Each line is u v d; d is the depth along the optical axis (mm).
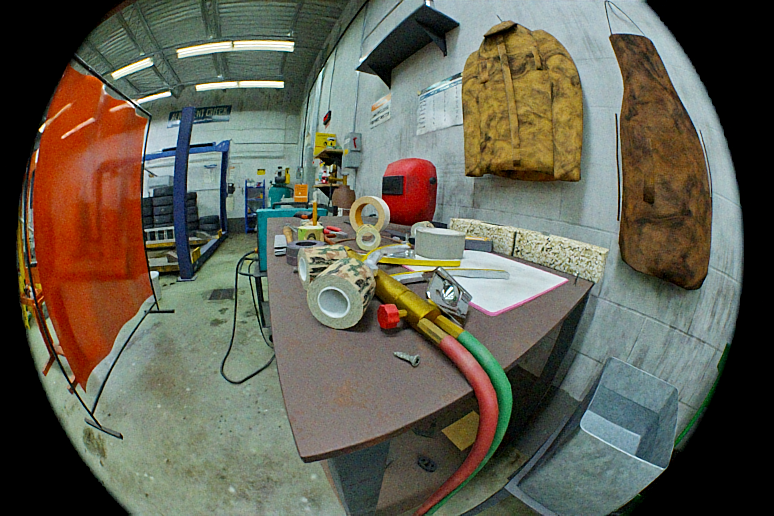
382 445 135
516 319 208
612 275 419
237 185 5540
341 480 129
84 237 420
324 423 94
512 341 170
